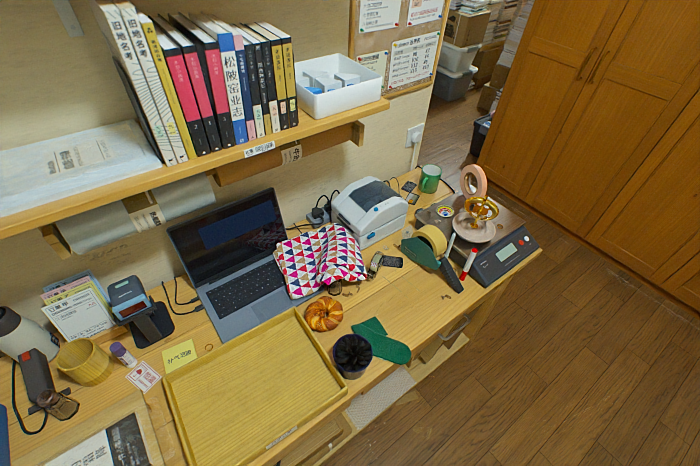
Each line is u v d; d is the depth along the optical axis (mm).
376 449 1455
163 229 995
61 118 700
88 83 693
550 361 1750
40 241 816
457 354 1758
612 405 1613
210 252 1020
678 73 1576
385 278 1108
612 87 1796
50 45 627
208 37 611
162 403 829
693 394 1661
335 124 827
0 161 641
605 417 1575
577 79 1902
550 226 2436
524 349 1790
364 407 1419
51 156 655
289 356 914
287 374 881
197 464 742
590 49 1799
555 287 2071
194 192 807
